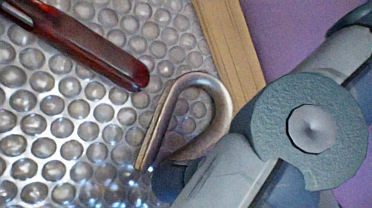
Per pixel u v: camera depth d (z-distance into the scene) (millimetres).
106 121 119
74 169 112
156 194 83
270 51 167
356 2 114
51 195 108
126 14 128
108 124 120
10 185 102
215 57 147
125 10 128
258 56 179
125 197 120
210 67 145
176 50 137
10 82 105
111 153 119
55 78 112
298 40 146
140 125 126
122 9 127
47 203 107
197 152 120
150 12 133
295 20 144
